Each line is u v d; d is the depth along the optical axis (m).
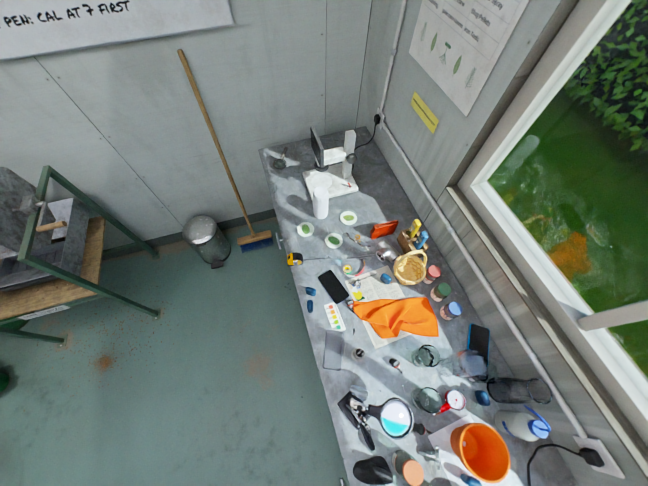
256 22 1.147
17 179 1.245
